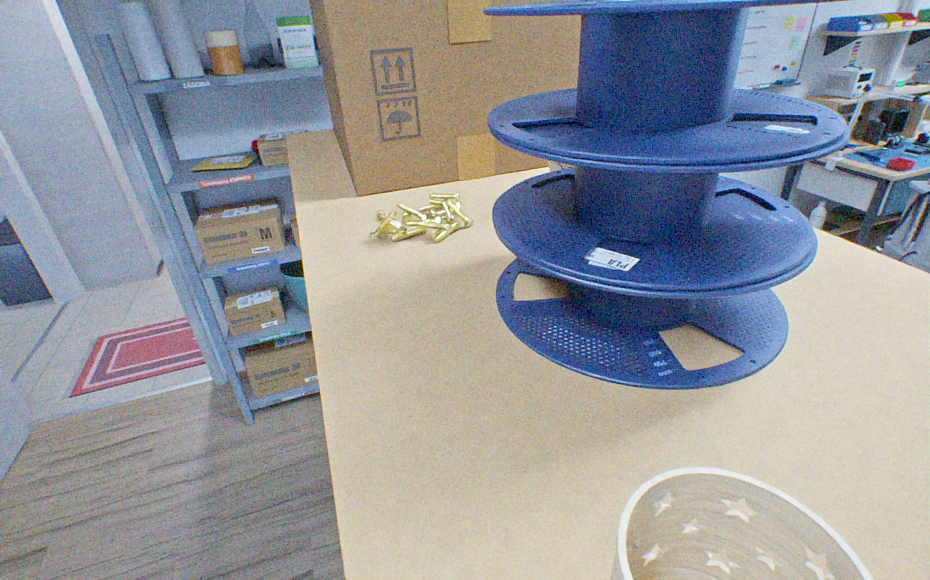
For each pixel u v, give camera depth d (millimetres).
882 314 321
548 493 219
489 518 210
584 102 285
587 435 247
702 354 296
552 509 212
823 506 207
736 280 243
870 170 2899
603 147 242
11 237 3452
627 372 281
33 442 2381
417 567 194
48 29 2941
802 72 3113
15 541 1929
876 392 262
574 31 558
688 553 177
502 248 434
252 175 1885
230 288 2459
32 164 3213
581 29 277
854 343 297
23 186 3179
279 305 2243
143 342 3054
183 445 2314
